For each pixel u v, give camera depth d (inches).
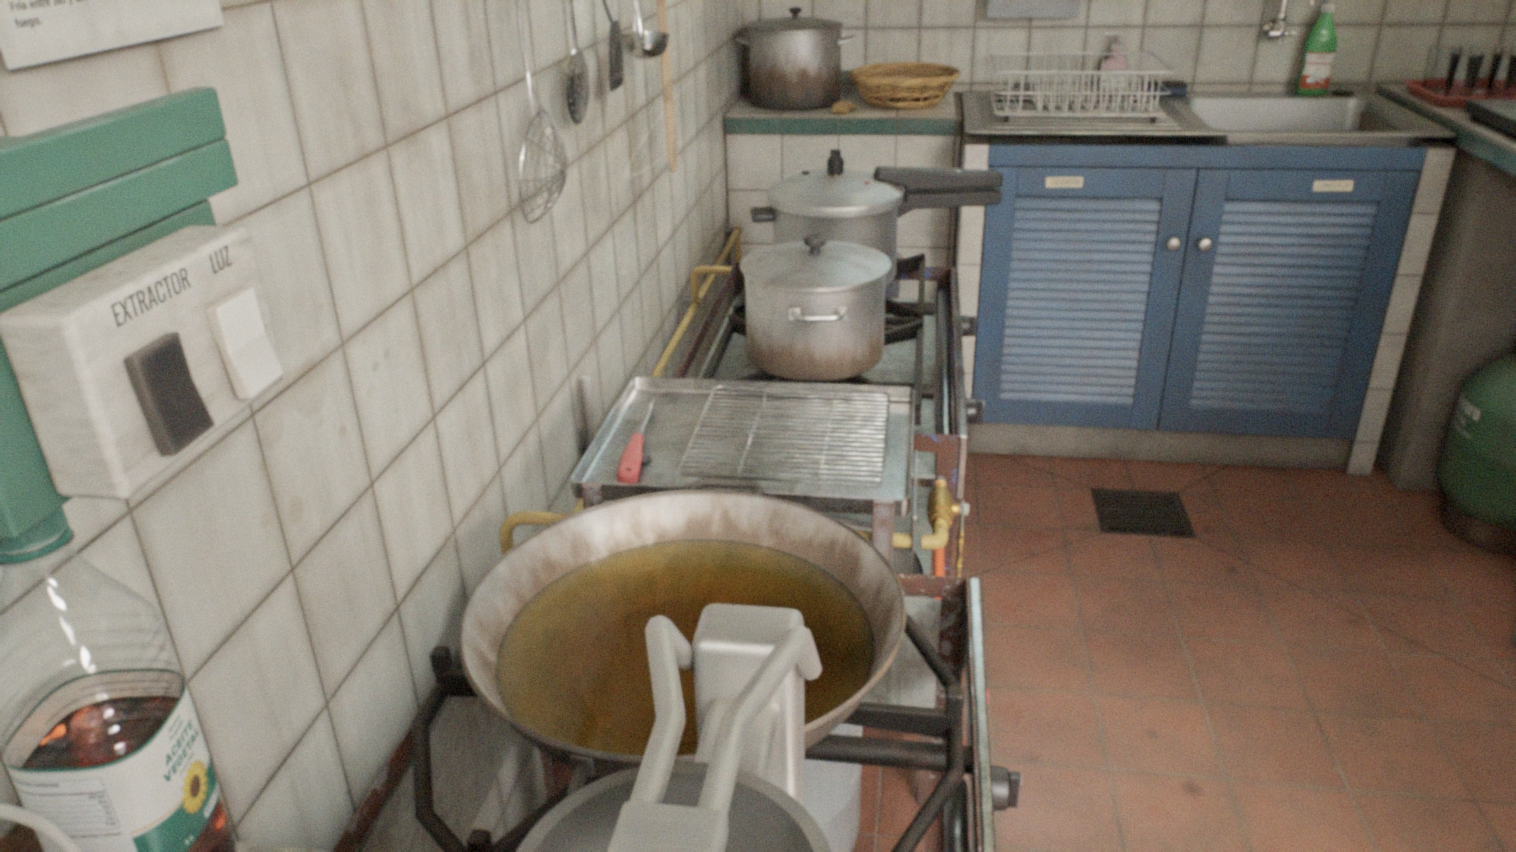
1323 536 101.19
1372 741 77.38
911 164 111.35
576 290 66.47
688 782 15.93
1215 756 76.43
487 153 51.99
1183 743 77.64
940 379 71.75
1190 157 99.88
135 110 16.80
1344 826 70.59
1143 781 74.49
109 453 15.10
